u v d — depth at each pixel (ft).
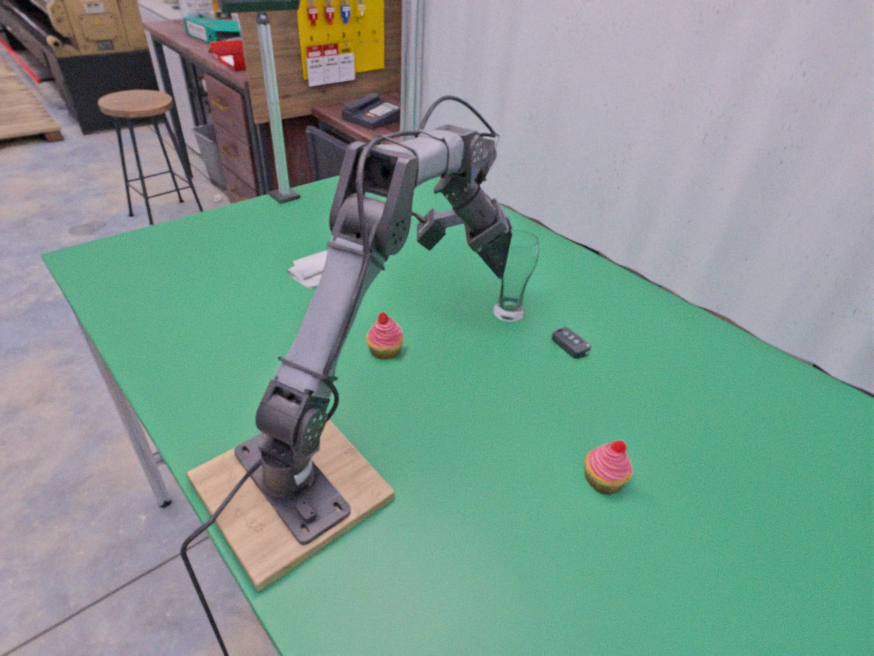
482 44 4.389
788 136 3.064
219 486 2.422
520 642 2.055
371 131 7.452
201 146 10.851
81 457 6.029
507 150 4.605
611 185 4.029
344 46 7.949
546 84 4.089
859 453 2.879
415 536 2.358
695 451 2.819
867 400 3.195
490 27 4.264
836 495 2.663
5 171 11.193
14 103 13.301
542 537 2.391
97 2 11.934
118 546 5.280
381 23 8.183
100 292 3.541
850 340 3.207
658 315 3.719
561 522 2.454
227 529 2.268
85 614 4.797
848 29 2.714
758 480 2.702
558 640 2.069
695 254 3.724
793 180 3.145
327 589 2.163
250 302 3.556
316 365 2.190
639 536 2.425
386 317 3.128
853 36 2.715
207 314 3.435
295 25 7.423
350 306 2.157
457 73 4.736
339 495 2.384
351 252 2.225
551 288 3.894
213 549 5.309
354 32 7.984
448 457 2.692
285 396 2.214
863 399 3.199
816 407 3.124
